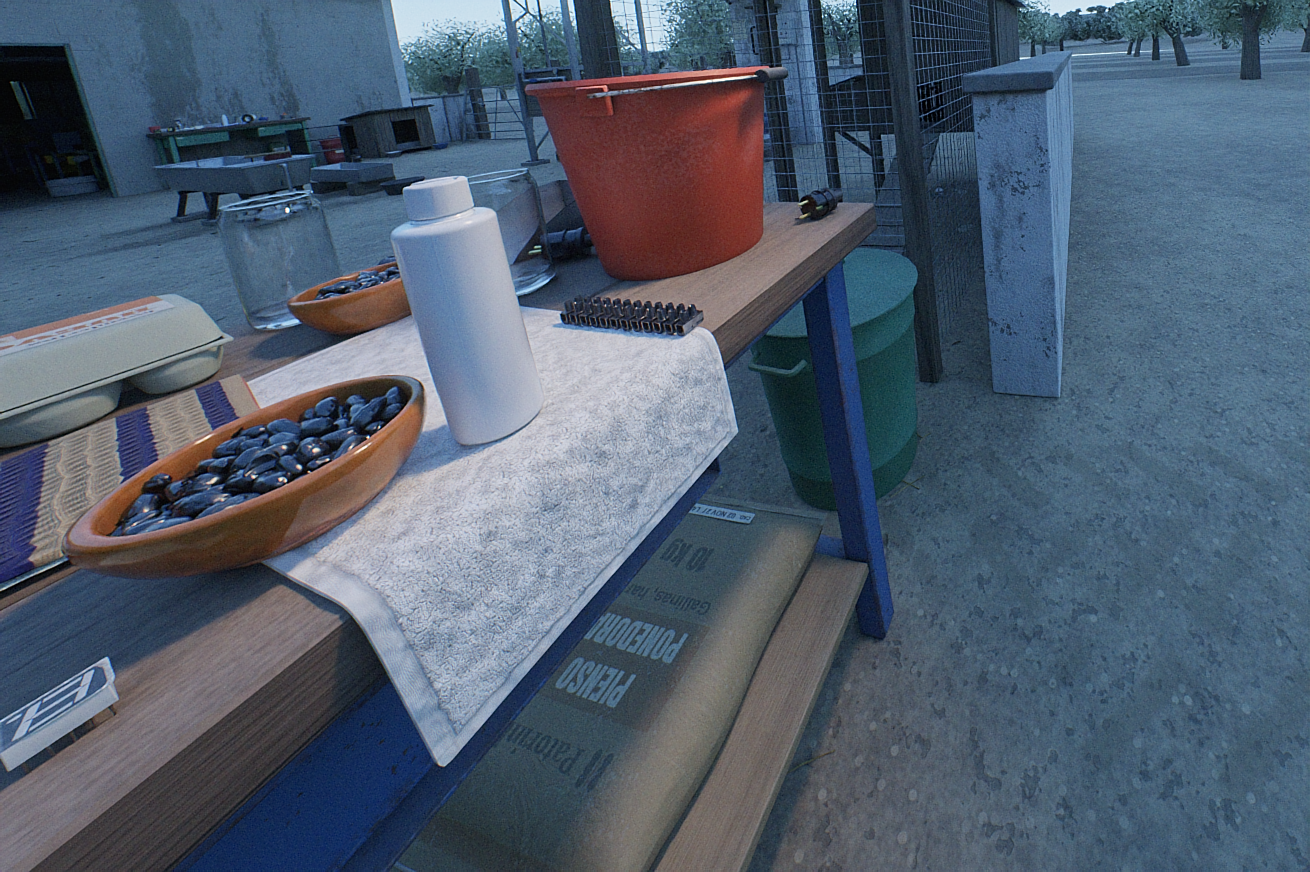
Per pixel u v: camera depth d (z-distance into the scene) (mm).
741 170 548
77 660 151
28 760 129
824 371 688
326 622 165
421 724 180
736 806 453
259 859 184
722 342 411
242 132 6103
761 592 619
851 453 706
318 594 176
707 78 485
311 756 200
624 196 471
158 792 126
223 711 137
